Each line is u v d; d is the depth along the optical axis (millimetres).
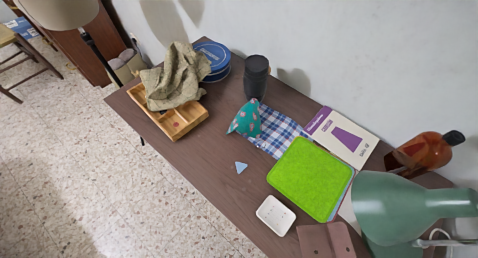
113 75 1149
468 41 395
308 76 712
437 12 397
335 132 669
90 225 1195
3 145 1447
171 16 1040
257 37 749
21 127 1526
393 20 451
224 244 1161
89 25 1397
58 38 1309
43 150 1434
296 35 636
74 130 1524
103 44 1536
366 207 304
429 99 508
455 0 371
